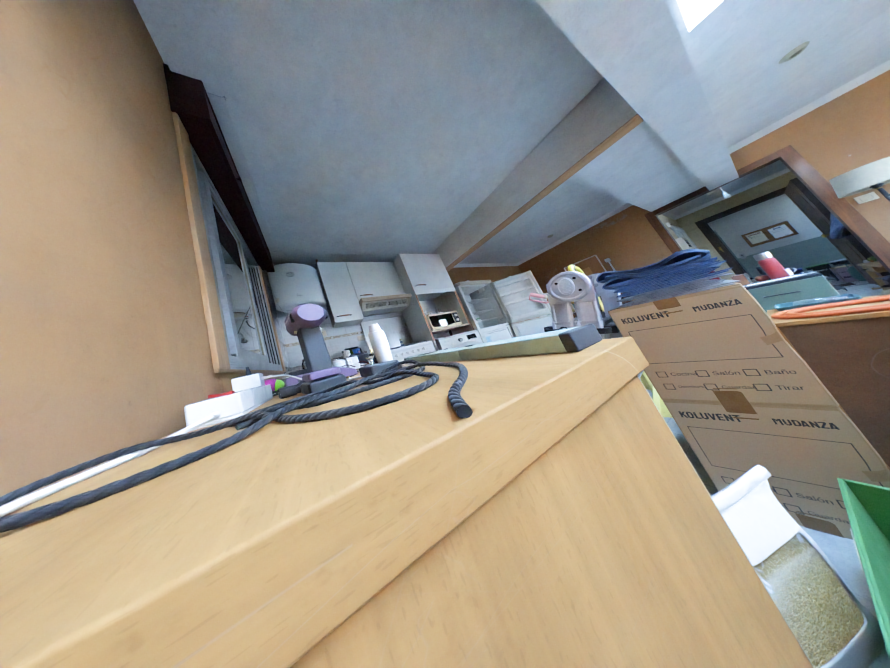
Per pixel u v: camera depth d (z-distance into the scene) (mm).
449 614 65
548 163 1610
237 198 1156
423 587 65
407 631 60
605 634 84
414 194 1845
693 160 1770
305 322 365
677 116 1262
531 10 917
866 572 304
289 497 65
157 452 187
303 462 89
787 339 606
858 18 1283
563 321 842
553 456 105
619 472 121
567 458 108
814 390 472
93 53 413
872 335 513
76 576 53
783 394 502
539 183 1695
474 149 1541
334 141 1252
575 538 93
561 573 85
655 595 101
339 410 153
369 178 1568
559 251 4001
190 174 729
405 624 60
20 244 217
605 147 1381
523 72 1138
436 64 1018
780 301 1472
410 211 2060
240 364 747
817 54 1454
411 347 2277
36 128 264
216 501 74
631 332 689
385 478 68
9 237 209
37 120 268
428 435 86
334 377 364
